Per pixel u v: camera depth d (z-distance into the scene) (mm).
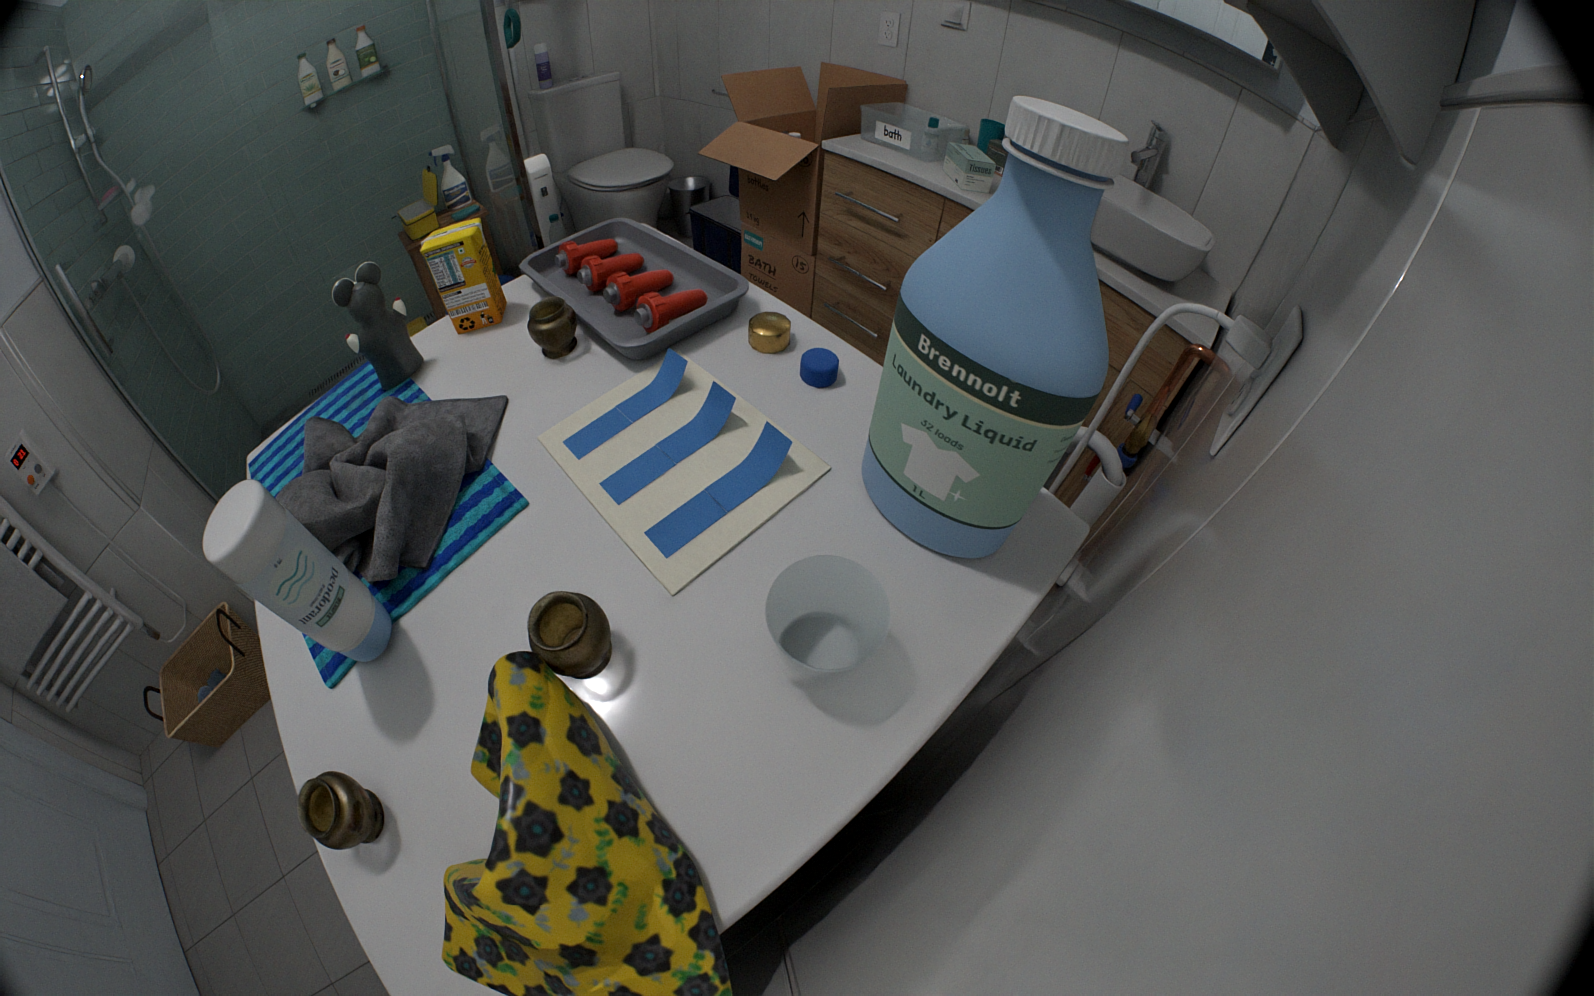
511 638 286
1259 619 107
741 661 285
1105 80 792
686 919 193
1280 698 75
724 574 315
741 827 235
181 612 804
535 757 192
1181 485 348
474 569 310
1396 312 84
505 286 501
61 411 342
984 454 244
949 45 1011
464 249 383
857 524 337
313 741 233
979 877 155
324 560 211
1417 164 67
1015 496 263
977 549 308
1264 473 170
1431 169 55
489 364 424
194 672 873
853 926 217
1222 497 217
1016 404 214
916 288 223
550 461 361
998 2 826
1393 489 65
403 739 244
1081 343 188
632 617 297
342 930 686
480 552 317
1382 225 107
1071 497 1182
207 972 448
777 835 233
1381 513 67
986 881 147
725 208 2072
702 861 224
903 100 1200
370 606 249
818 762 254
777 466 347
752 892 216
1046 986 71
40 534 337
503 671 218
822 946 221
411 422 374
